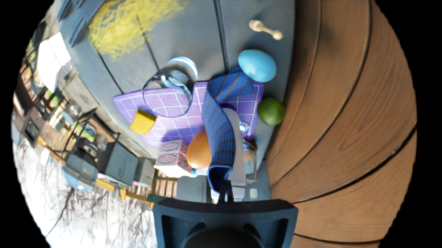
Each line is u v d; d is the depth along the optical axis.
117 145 1.695
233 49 0.214
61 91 0.815
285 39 0.183
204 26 0.178
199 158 0.318
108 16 0.120
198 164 0.324
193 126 0.404
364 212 0.057
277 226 0.067
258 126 0.404
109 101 0.312
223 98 0.306
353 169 0.124
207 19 0.167
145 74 0.254
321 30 0.151
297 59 0.305
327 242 0.117
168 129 0.421
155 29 0.174
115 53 0.196
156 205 0.068
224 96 0.300
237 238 0.050
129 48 0.195
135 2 0.118
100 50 0.178
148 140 0.487
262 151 0.552
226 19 0.167
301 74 0.306
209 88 0.278
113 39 0.168
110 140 1.493
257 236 0.057
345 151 0.155
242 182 0.204
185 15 0.159
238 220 0.061
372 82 0.069
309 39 0.210
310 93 0.279
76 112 1.015
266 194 1.508
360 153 0.110
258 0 0.130
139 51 0.206
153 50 0.210
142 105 0.329
